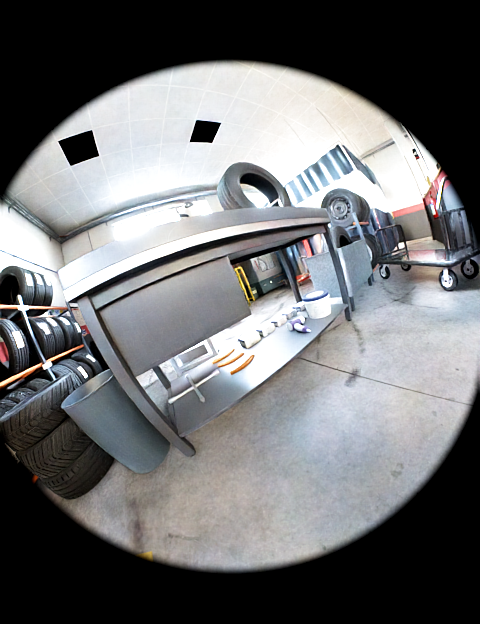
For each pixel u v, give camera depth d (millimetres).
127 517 233
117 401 487
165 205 3559
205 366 1083
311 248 3323
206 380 878
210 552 136
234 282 641
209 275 594
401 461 177
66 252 2501
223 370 933
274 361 804
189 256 536
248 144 2407
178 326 551
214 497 331
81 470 346
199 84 722
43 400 359
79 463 360
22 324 791
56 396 434
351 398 509
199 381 909
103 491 337
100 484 375
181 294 551
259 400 777
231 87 855
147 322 503
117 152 1424
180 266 525
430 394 263
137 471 454
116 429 434
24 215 996
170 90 709
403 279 1168
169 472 469
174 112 1128
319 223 832
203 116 1376
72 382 596
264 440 526
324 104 1098
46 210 1431
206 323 596
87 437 484
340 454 326
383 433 294
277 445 480
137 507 287
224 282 622
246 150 2621
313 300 1007
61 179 1158
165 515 264
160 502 319
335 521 140
